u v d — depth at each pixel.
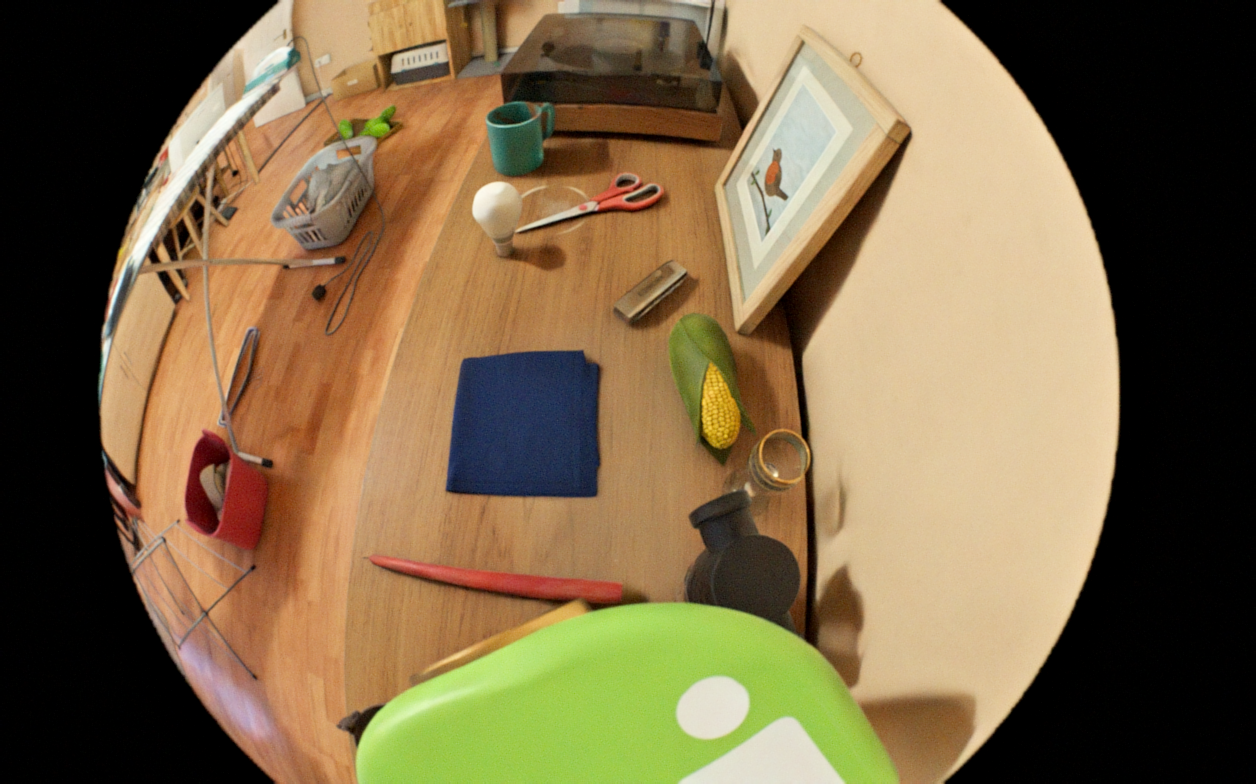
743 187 0.546
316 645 0.937
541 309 0.531
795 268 0.417
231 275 1.553
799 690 0.056
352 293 1.462
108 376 0.682
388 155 1.871
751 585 0.258
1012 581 0.139
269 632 0.921
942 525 0.230
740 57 0.748
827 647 0.353
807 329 0.513
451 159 1.819
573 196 0.622
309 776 0.646
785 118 0.435
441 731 0.052
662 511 0.432
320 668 0.904
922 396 0.275
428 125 1.987
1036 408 0.147
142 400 1.136
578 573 0.404
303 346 1.370
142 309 1.054
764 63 0.600
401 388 0.482
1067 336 0.114
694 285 0.553
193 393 1.268
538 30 2.262
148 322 1.144
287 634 0.933
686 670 0.058
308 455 1.197
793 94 0.413
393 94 2.246
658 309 0.535
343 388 1.301
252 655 0.861
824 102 0.352
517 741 0.052
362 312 1.432
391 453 0.449
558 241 0.580
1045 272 0.129
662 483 0.445
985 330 0.199
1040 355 0.143
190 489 0.899
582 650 0.060
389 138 1.954
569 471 0.443
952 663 0.168
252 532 1.015
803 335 0.525
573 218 0.600
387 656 0.353
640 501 0.436
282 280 1.514
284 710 0.789
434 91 2.202
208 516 0.979
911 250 0.285
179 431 1.186
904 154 0.269
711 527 0.281
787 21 0.450
